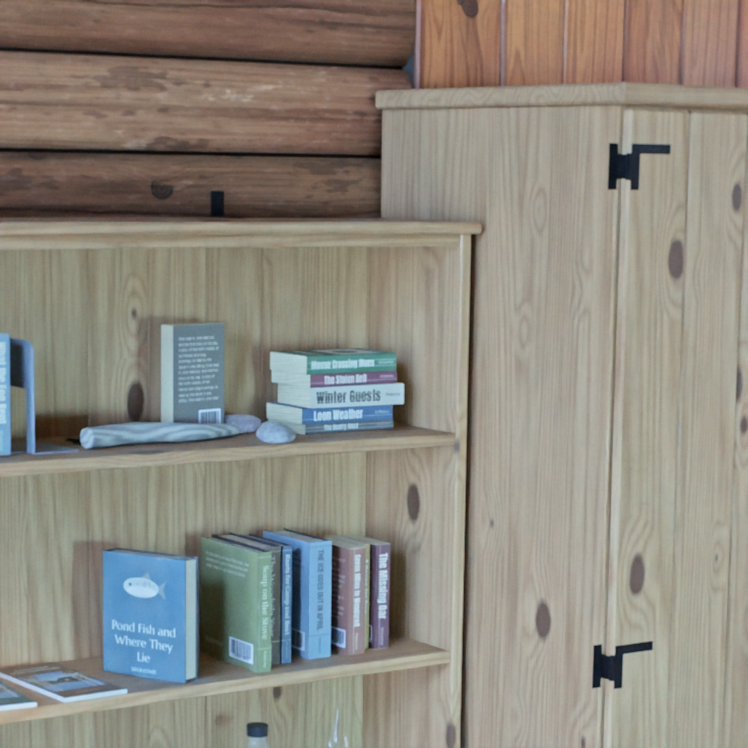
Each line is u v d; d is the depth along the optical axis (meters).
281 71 3.673
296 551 3.573
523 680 3.561
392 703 3.804
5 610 3.461
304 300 3.689
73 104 3.453
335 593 3.621
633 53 4.063
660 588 3.419
